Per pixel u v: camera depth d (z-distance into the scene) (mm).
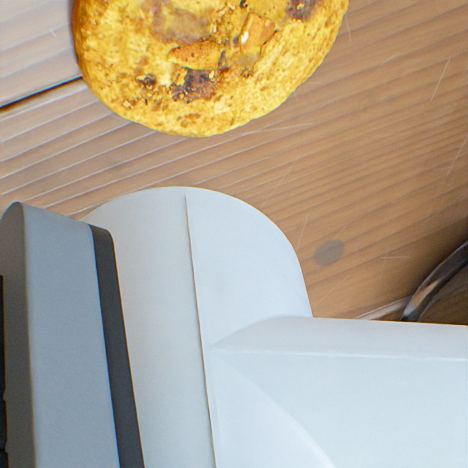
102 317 62
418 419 82
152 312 84
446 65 345
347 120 347
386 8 316
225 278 89
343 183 371
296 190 364
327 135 349
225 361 81
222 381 79
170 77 288
